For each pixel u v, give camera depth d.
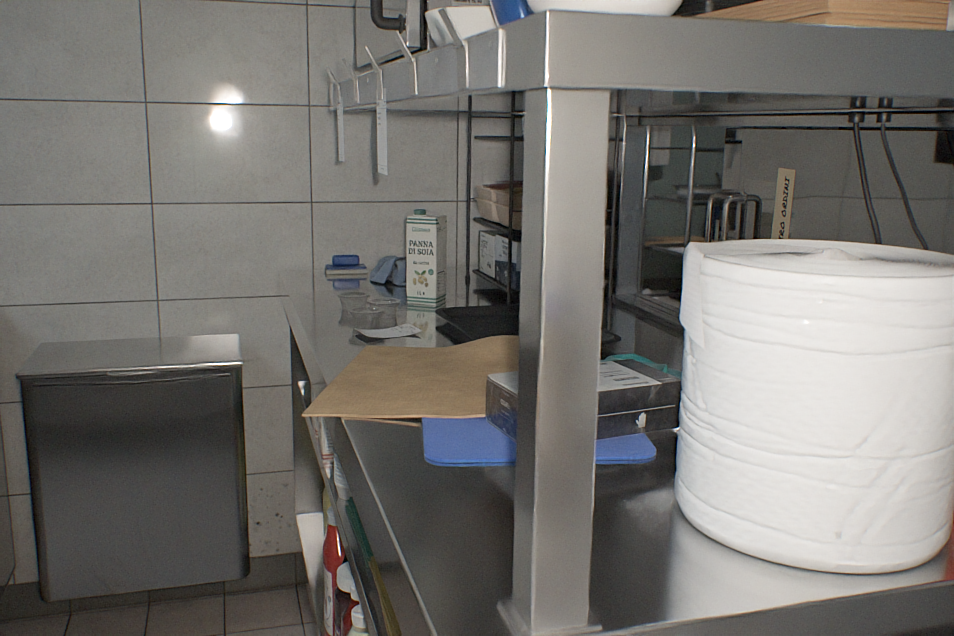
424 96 0.933
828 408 0.760
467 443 1.090
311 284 2.180
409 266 1.950
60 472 2.030
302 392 2.304
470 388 1.306
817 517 0.780
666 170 7.204
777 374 0.773
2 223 2.175
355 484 1.080
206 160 2.274
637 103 1.029
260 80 2.271
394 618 1.203
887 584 0.774
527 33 0.626
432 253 1.926
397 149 2.402
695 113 1.588
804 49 0.646
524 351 0.669
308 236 2.384
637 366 1.208
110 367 2.013
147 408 2.054
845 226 1.291
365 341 1.614
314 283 2.194
